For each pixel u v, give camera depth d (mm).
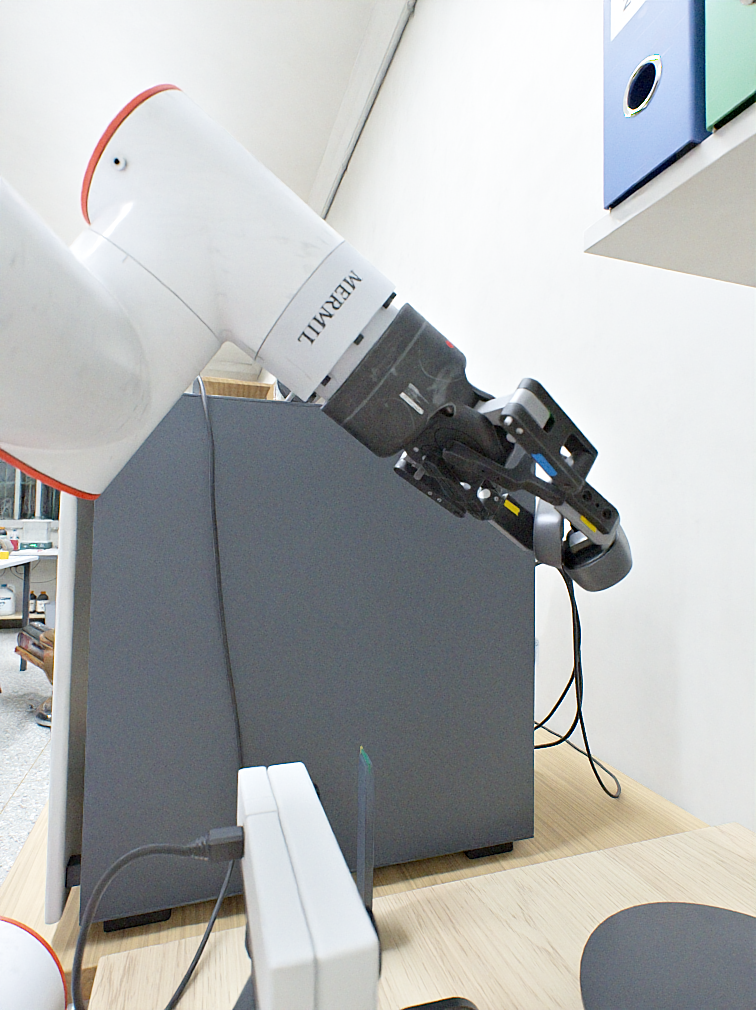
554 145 907
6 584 4805
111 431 240
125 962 371
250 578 452
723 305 603
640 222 380
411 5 1547
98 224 241
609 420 766
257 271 247
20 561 3390
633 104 405
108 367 204
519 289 996
